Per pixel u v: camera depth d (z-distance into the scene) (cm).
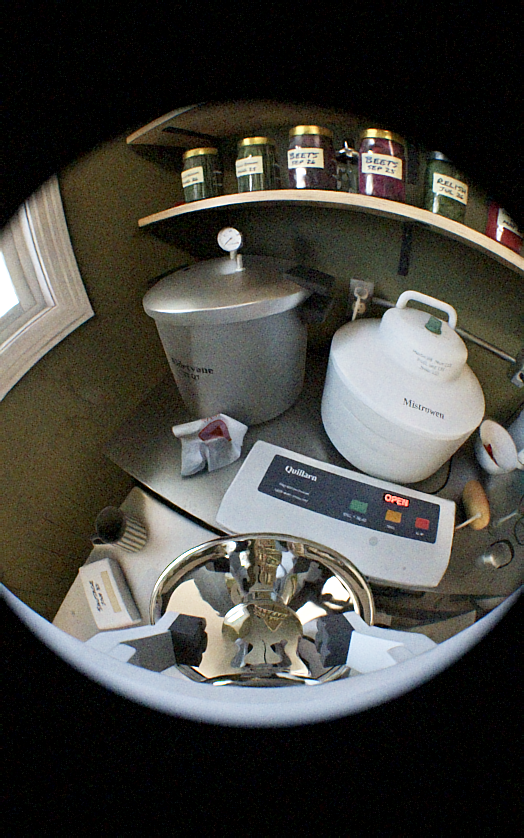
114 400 50.8
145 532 39.6
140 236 37.8
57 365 33.0
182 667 7.2
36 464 31.6
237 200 25.9
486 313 32.7
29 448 29.6
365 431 33.8
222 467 45.8
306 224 41.1
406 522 27.3
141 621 27.0
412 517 27.6
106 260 33.6
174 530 41.6
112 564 32.3
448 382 27.7
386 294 45.8
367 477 33.3
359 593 9.8
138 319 49.6
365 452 36.3
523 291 21.7
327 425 44.7
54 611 29.6
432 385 27.9
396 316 31.0
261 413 48.5
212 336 33.7
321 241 43.2
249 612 9.1
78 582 30.1
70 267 26.0
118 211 28.7
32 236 15.9
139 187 28.6
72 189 16.4
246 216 44.3
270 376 42.2
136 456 48.0
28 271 21.2
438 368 26.7
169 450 48.9
